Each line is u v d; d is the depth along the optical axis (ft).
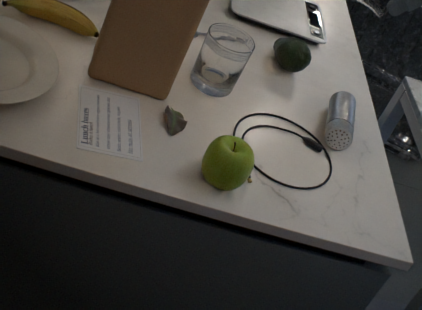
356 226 3.885
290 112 4.520
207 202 3.597
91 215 3.635
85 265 3.820
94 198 3.577
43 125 3.577
